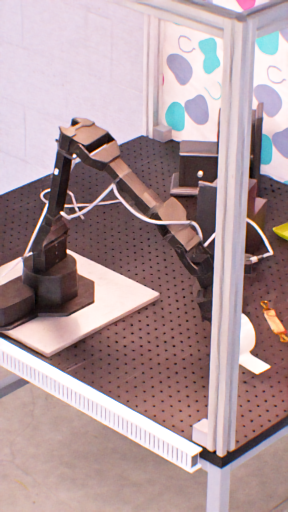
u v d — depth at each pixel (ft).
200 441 9.832
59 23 15.339
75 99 15.572
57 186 10.876
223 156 8.772
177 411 10.178
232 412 9.636
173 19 8.667
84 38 15.150
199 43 13.402
